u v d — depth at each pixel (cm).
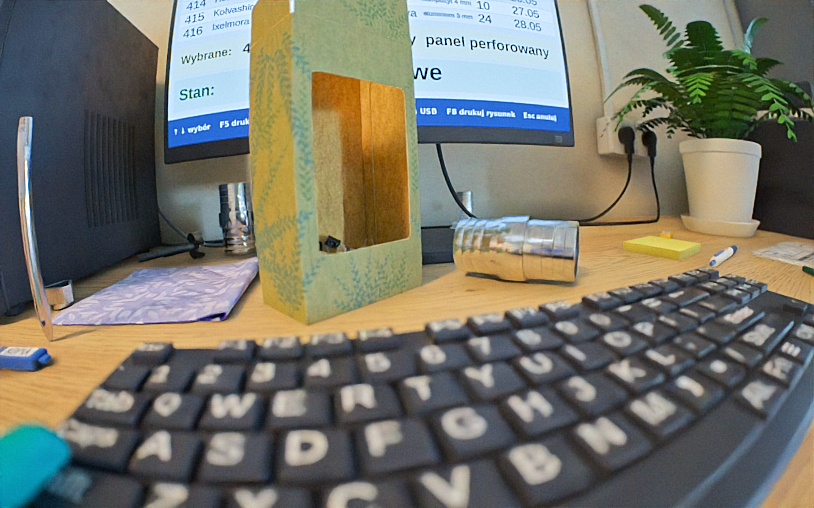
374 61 20.7
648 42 64.2
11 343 12.5
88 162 29.3
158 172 52.9
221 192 40.9
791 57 51.5
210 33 33.8
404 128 25.1
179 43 33.4
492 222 25.4
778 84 24.1
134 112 39.8
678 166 70.8
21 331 14.6
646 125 61.4
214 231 56.4
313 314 19.2
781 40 53.3
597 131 64.5
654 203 70.7
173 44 33.3
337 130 26.6
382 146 27.0
